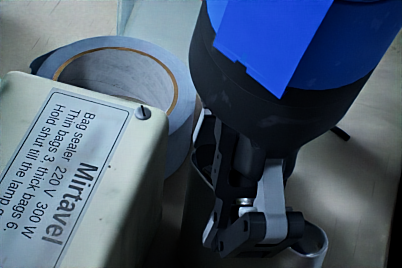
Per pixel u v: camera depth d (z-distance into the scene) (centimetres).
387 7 28.9
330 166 61.7
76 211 43.7
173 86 59.2
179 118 57.3
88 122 48.0
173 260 54.9
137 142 47.4
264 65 31.4
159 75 61.3
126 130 47.9
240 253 41.1
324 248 44.9
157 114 49.1
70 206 43.9
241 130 35.6
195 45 35.4
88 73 62.1
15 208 43.5
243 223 36.9
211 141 48.9
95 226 43.3
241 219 37.9
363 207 59.4
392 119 65.6
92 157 46.3
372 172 61.7
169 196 58.4
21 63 65.9
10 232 42.5
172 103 58.1
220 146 39.1
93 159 46.2
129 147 47.1
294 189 59.9
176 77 59.9
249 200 45.1
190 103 58.3
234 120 35.2
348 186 60.6
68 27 69.3
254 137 35.7
